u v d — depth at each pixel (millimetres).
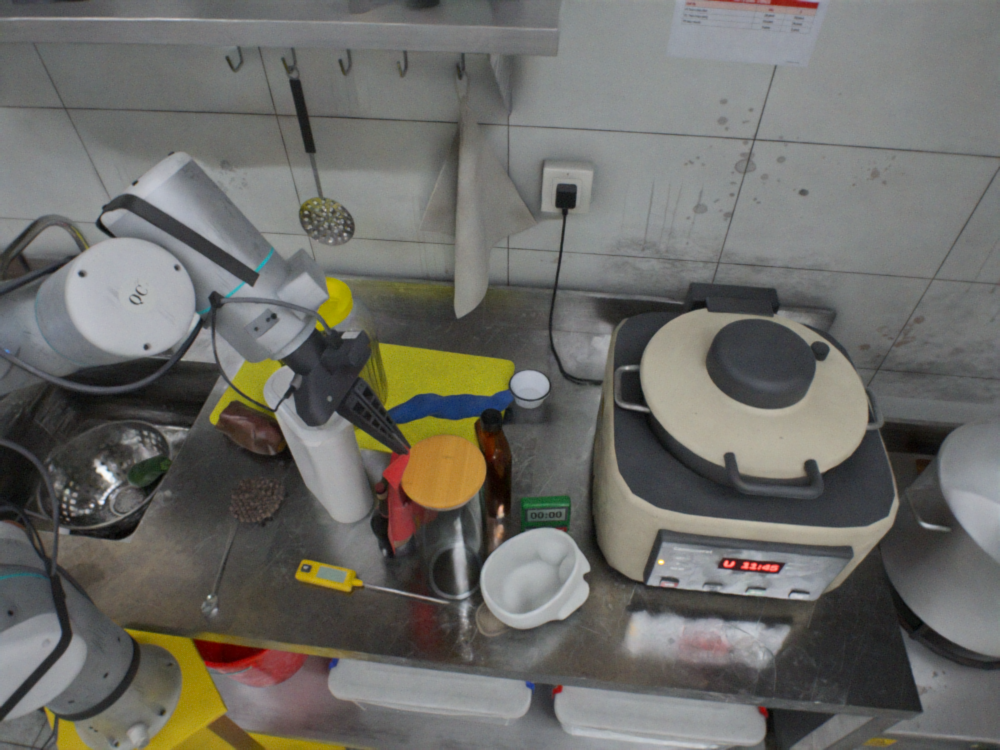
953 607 1067
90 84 1081
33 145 1184
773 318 966
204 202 563
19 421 1298
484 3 737
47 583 699
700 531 815
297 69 958
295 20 704
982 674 1129
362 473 985
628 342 1014
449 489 754
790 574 846
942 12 857
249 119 1099
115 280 509
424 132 1082
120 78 1067
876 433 891
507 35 691
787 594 890
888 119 974
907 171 1031
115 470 1371
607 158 1080
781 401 815
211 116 1102
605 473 902
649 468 853
